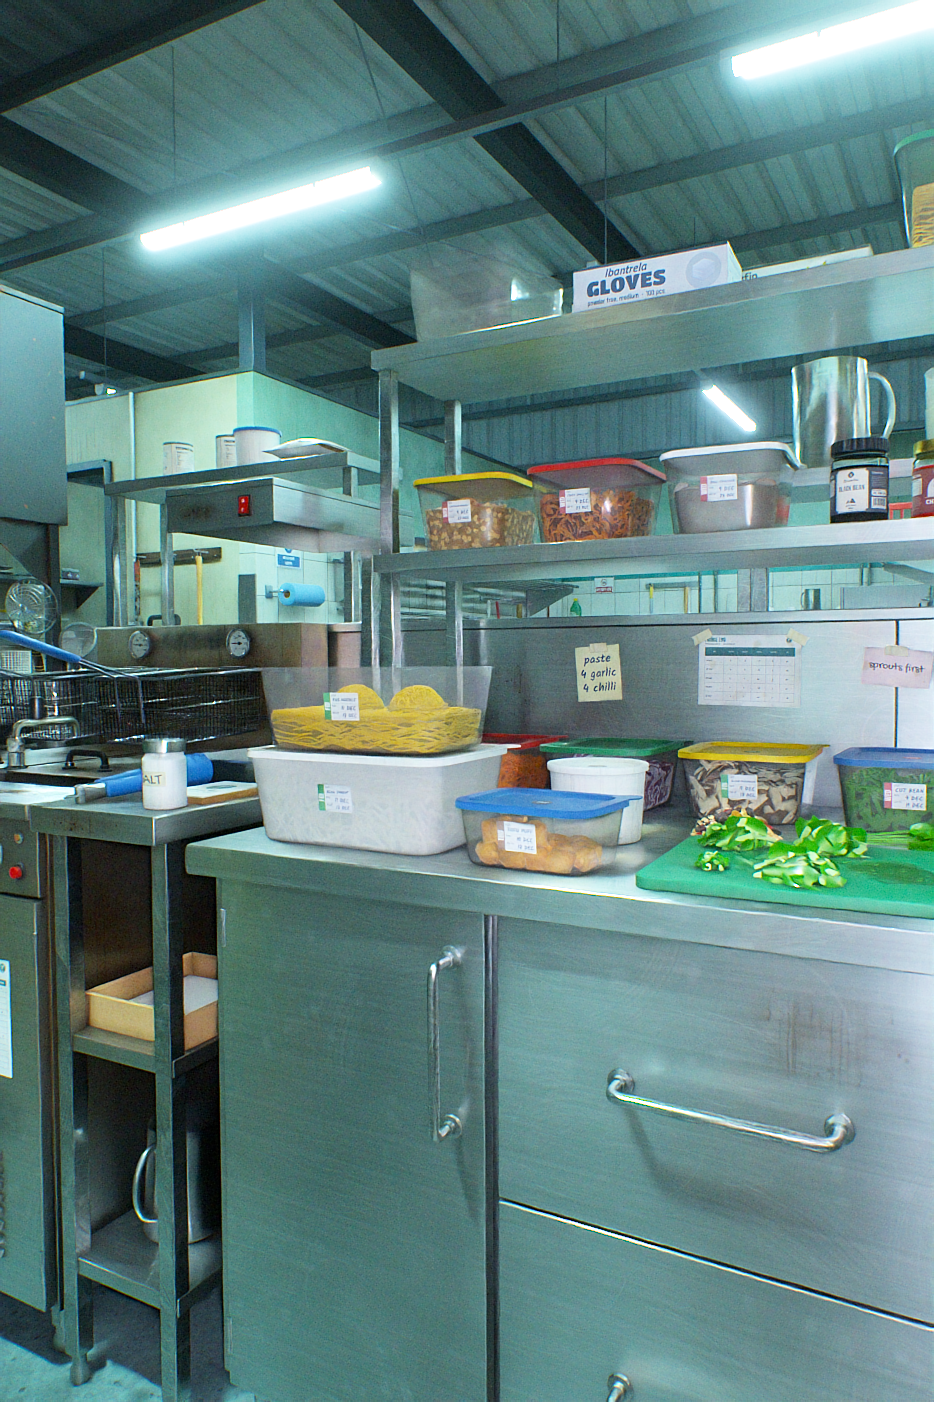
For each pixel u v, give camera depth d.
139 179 4.994
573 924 1.020
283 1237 1.267
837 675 1.572
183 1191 1.361
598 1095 1.044
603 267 1.445
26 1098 1.460
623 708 1.750
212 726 2.028
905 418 6.570
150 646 2.156
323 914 1.213
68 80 3.969
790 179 4.993
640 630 1.729
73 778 1.811
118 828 1.322
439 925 1.132
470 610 6.448
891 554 1.400
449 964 1.114
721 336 1.472
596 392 7.646
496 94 4.079
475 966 1.111
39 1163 1.451
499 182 5.052
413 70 3.636
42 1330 1.584
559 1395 1.081
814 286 1.284
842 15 2.662
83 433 5.110
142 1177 1.619
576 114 4.414
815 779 1.595
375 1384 1.204
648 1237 1.023
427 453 5.937
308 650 1.986
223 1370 1.492
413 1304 1.172
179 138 4.565
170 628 2.136
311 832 1.271
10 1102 1.479
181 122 4.449
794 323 1.416
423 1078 1.152
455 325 7.150
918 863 1.071
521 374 1.663
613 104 4.306
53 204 5.247
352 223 5.466
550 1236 1.079
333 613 5.124
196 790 1.461
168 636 2.140
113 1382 1.469
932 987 0.882
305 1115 1.241
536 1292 1.090
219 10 3.547
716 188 5.084
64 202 5.195
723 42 2.832
